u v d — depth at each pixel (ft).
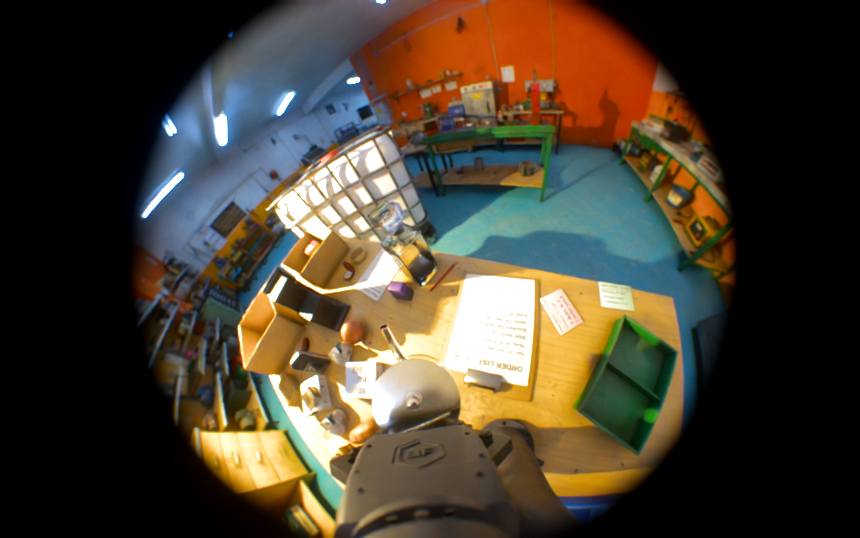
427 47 6.019
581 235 4.188
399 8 3.644
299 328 1.722
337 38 4.399
